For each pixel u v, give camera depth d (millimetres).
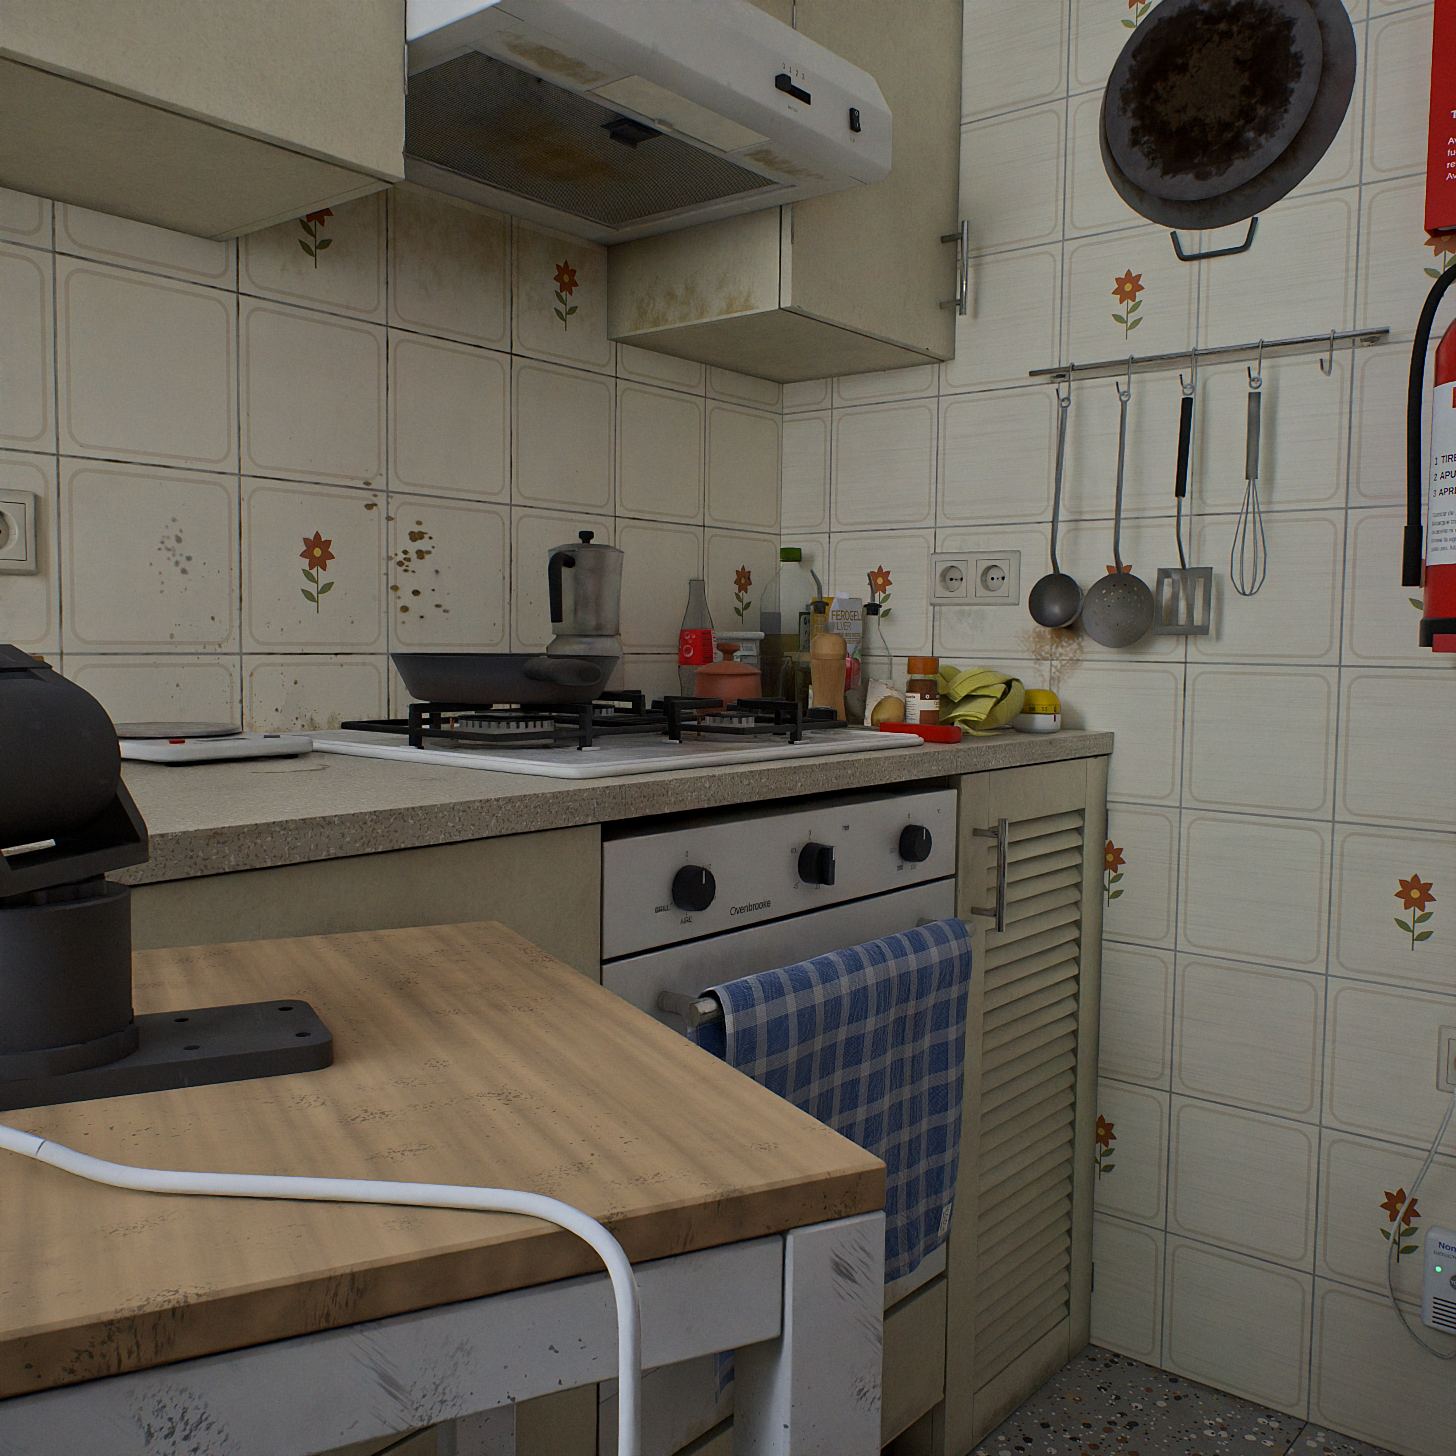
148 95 1091
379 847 972
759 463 2242
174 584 1473
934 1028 1466
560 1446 1154
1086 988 1924
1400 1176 1720
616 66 1330
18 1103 466
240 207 1369
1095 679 1951
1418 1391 1717
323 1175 413
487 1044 547
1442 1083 1676
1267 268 1776
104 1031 487
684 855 1242
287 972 658
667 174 1653
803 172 1624
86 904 479
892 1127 1407
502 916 1073
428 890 1016
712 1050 1246
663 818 1378
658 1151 436
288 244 1558
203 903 876
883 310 1914
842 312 1838
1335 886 1755
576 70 1340
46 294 1354
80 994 479
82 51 1048
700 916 1264
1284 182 1744
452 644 1770
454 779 1180
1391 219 1680
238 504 1526
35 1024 470
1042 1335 1879
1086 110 1924
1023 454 2008
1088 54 1919
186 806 974
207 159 1230
